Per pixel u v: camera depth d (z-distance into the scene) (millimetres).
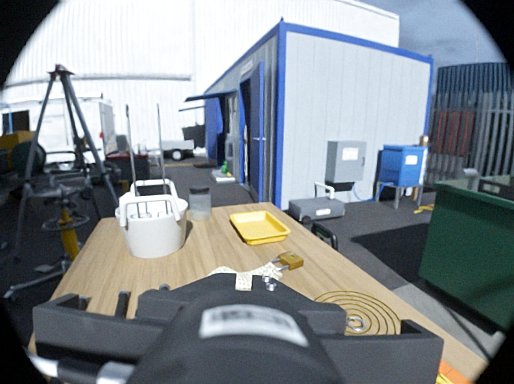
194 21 8804
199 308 65
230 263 571
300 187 3694
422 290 1806
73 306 89
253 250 633
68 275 495
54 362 60
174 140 9577
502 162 5283
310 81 3300
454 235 1520
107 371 60
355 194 3906
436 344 80
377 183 4229
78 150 2571
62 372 58
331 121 3580
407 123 4119
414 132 4243
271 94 3402
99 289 459
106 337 74
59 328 73
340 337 81
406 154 3562
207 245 657
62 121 5942
